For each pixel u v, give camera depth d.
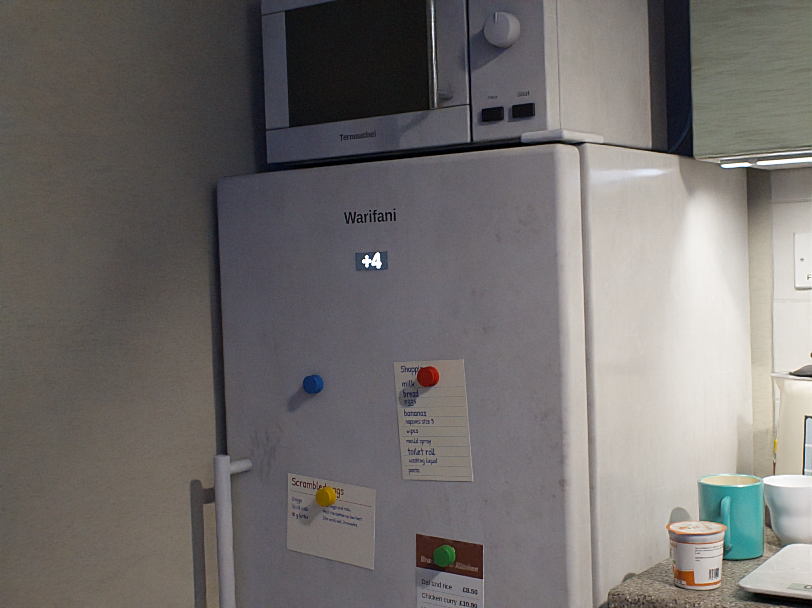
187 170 1.655
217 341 1.700
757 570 1.364
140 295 1.583
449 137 1.514
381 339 1.500
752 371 1.867
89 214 1.515
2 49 1.412
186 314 1.651
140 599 1.579
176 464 1.634
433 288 1.450
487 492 1.419
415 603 1.490
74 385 1.494
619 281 1.456
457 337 1.433
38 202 1.452
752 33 1.519
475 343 1.418
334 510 1.559
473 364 1.422
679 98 1.915
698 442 1.657
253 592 1.652
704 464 1.674
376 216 1.495
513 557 1.402
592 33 1.523
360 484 1.532
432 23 1.470
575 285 1.363
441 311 1.445
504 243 1.388
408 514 1.489
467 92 1.496
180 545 1.638
